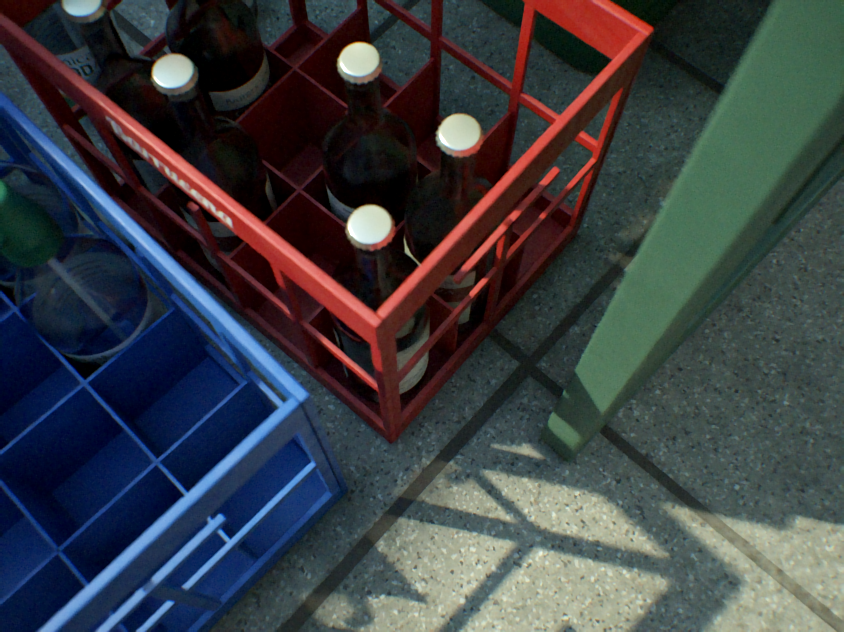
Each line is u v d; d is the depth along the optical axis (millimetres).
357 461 844
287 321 890
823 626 785
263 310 895
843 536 813
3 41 681
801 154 328
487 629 786
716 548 810
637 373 575
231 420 768
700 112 985
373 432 854
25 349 812
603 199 947
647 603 793
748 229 385
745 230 384
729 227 389
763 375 871
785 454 841
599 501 826
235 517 818
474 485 834
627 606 792
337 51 894
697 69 1008
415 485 836
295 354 846
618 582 800
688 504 826
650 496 828
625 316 524
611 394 627
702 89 996
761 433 849
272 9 1048
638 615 789
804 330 888
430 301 776
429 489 833
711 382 869
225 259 743
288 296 669
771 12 294
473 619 790
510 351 885
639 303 499
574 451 788
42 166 779
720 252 407
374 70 634
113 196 913
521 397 865
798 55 297
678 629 785
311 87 856
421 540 816
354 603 796
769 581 799
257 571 772
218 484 522
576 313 899
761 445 845
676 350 882
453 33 1032
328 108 866
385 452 847
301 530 794
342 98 964
